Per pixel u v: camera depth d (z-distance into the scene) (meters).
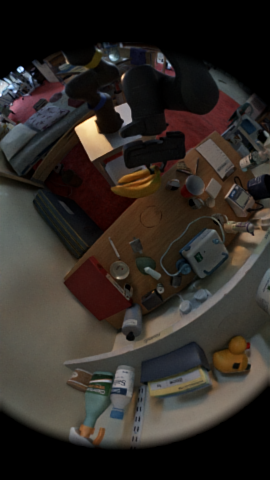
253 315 0.110
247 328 0.115
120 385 0.129
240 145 0.521
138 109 0.149
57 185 1.445
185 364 0.110
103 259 0.556
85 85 0.165
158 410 0.101
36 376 0.174
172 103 0.120
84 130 0.517
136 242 0.484
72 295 0.615
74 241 0.840
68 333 0.415
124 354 0.173
